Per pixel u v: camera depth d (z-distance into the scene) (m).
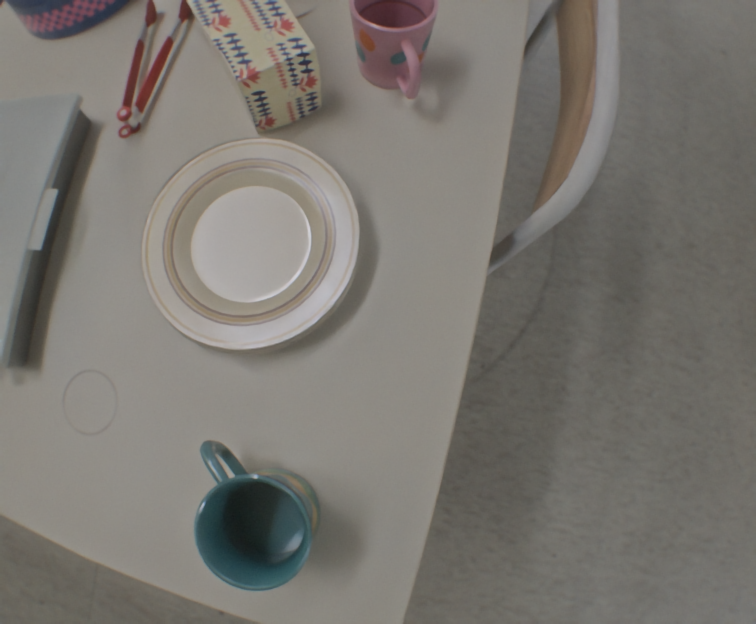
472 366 1.158
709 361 1.160
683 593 1.032
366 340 0.420
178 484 0.393
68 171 0.440
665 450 1.114
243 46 0.380
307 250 0.417
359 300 0.427
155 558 0.379
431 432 0.404
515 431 1.127
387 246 0.437
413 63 0.392
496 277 1.204
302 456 0.400
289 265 0.415
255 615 0.371
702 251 1.225
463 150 0.458
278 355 0.417
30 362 0.414
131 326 0.421
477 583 1.052
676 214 1.247
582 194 0.400
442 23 0.493
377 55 0.418
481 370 1.156
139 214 0.444
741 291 1.202
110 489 0.391
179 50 0.486
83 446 0.398
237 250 0.417
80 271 0.432
